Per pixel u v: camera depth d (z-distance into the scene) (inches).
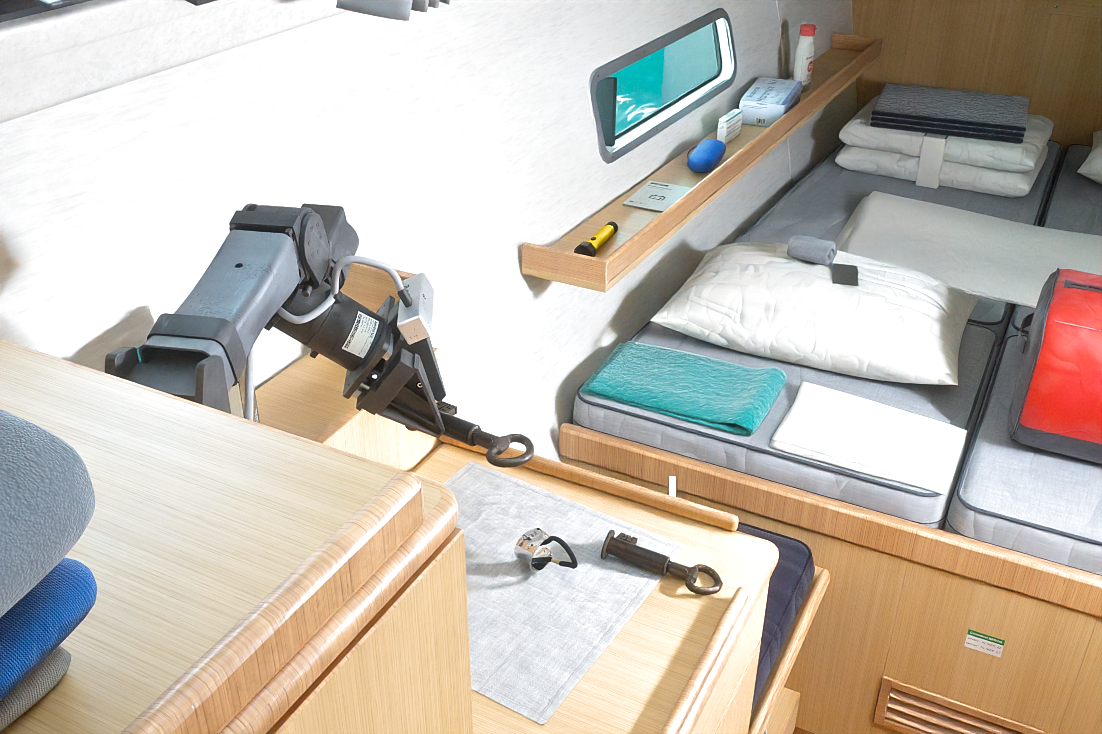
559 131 82.91
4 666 15.12
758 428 79.11
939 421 78.48
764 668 66.86
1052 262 102.25
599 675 46.10
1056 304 71.96
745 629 52.12
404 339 43.92
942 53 136.80
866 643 79.07
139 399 23.91
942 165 117.99
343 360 41.60
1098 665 71.11
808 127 129.46
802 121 109.12
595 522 54.81
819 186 119.79
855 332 81.93
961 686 76.91
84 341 49.08
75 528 15.41
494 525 54.57
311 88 60.00
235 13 39.15
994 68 134.81
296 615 16.97
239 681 16.03
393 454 56.89
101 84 35.18
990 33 133.24
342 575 17.92
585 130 86.11
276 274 36.15
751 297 85.25
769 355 85.57
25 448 15.25
